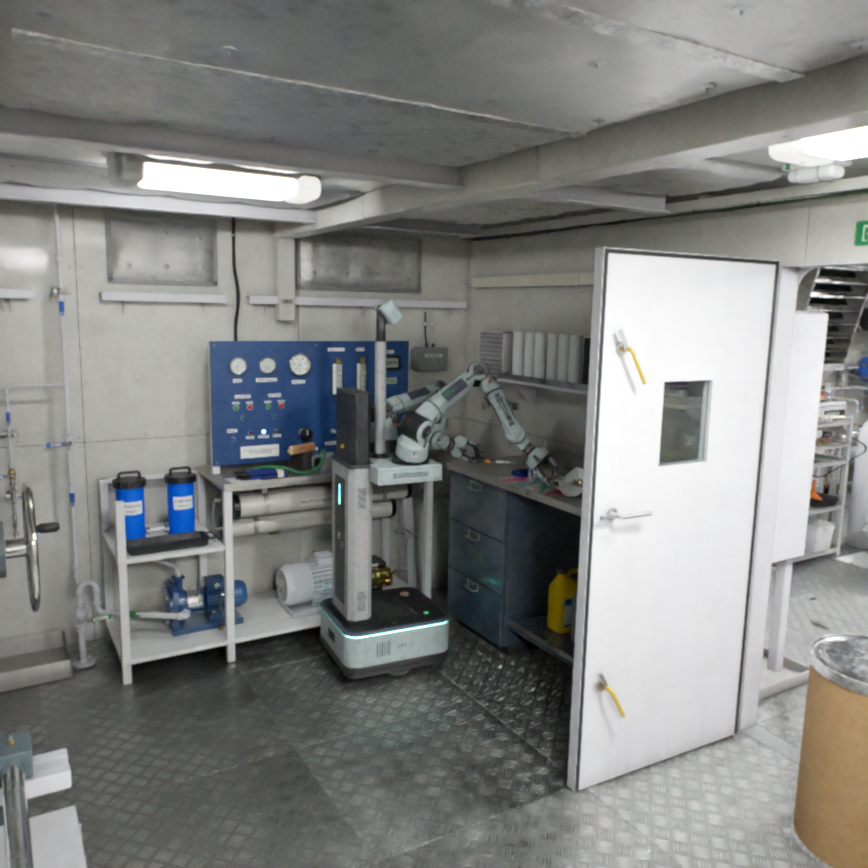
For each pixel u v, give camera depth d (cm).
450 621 428.2
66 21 121.7
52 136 188.4
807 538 554.6
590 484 258.7
